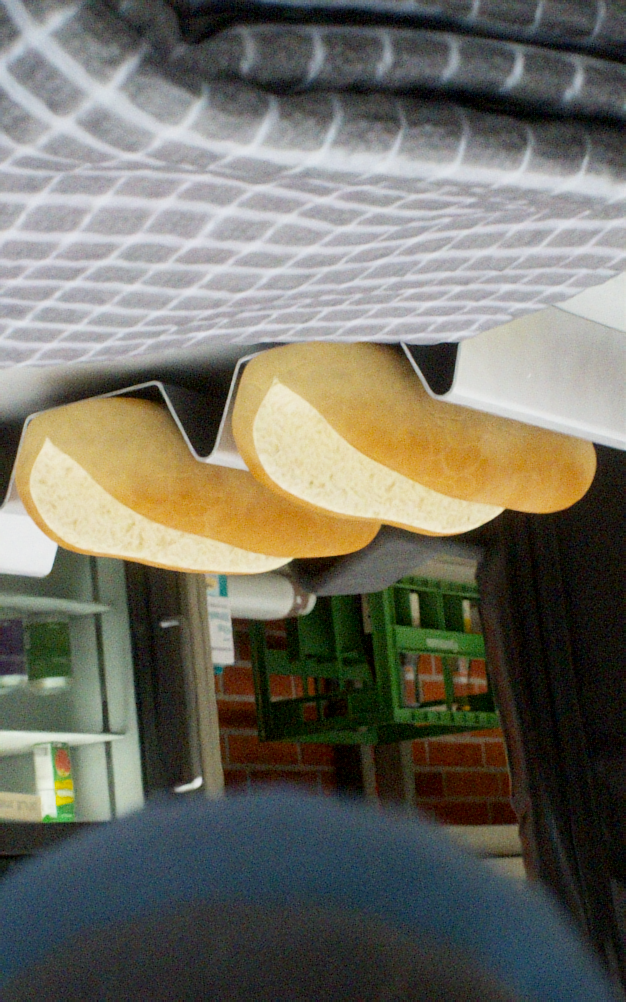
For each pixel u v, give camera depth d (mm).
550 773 1314
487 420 686
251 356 685
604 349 711
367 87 311
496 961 62
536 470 711
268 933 59
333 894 62
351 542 787
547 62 321
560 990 63
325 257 379
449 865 65
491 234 396
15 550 866
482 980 60
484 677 5117
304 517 755
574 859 1298
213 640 3565
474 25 320
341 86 307
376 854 64
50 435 700
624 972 1275
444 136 313
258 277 385
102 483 696
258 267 379
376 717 4022
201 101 293
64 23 285
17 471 712
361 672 4456
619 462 1375
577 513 1363
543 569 1352
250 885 62
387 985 57
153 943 59
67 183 333
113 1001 57
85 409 699
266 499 738
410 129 310
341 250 378
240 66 298
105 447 694
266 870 63
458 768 4970
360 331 452
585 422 708
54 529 722
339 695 4070
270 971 57
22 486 711
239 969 57
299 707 4109
